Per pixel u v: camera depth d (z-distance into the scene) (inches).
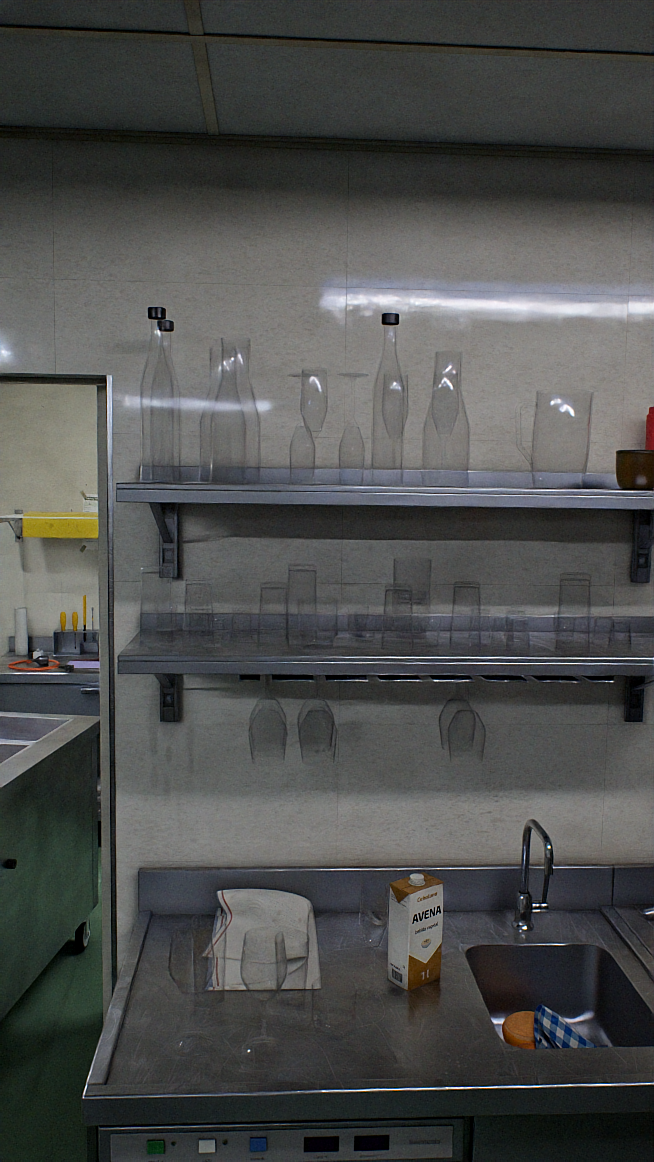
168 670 67.17
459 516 79.72
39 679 177.68
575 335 78.63
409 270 77.25
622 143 75.27
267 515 78.77
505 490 67.17
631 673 69.20
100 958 142.39
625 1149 59.86
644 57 59.76
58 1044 120.65
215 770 80.90
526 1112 58.24
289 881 81.35
